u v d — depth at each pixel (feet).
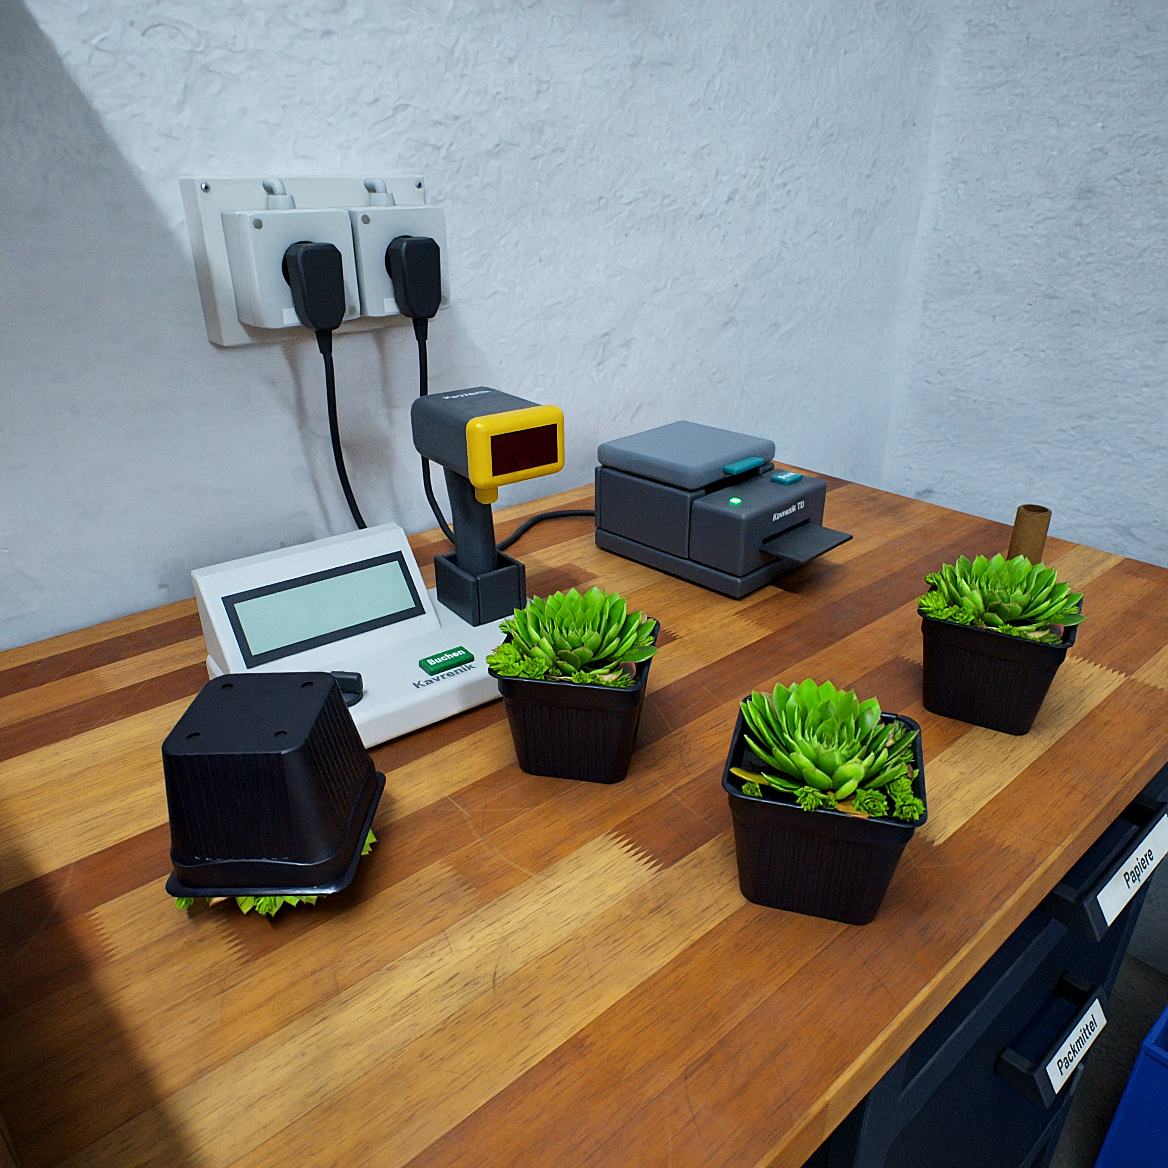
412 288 2.352
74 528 2.347
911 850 1.533
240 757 1.266
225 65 2.220
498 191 2.841
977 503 4.649
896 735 1.435
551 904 1.424
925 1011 1.289
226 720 1.338
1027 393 4.317
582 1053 1.183
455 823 1.603
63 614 2.393
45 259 2.109
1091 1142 3.823
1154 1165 3.283
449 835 1.574
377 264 2.355
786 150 3.659
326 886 1.343
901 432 4.884
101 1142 1.078
